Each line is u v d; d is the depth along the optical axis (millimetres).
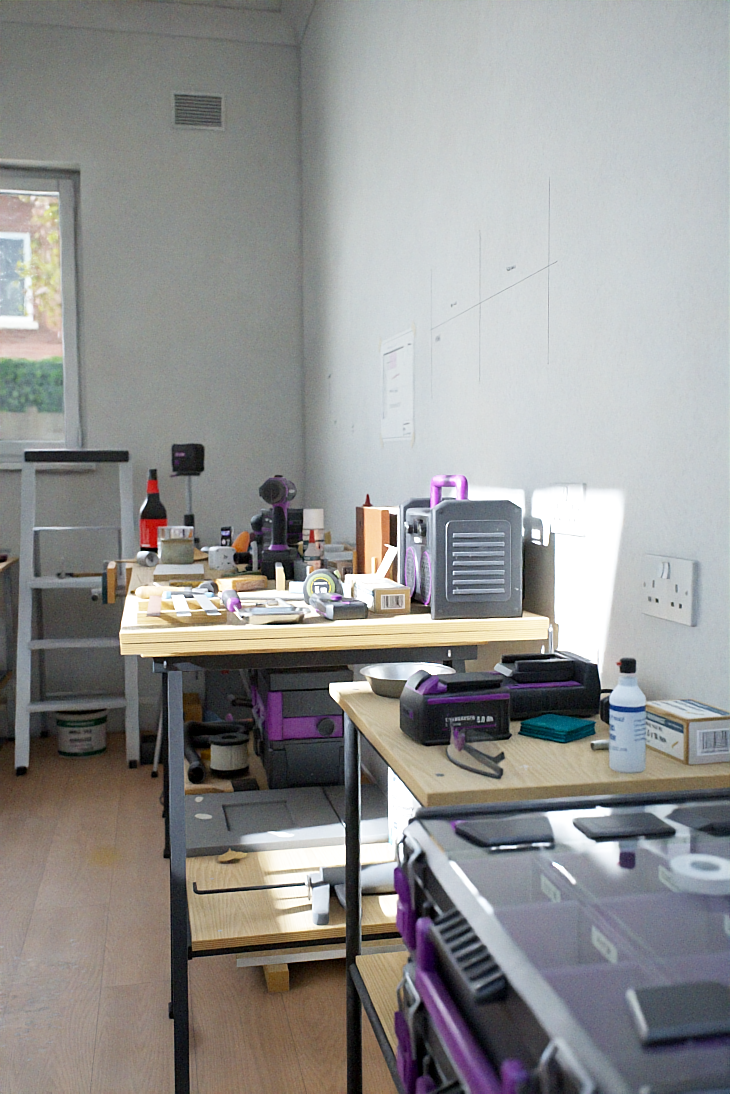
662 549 1484
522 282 2017
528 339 1990
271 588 2399
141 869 3071
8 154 4550
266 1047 2109
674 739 1222
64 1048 2115
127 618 1889
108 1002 2296
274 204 4781
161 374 4725
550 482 1893
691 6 1388
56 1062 2066
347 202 3738
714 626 1352
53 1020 2224
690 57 1391
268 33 4721
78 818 3540
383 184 3172
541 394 1929
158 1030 2178
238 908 2025
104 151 4626
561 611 1853
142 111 4648
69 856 3184
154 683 4795
